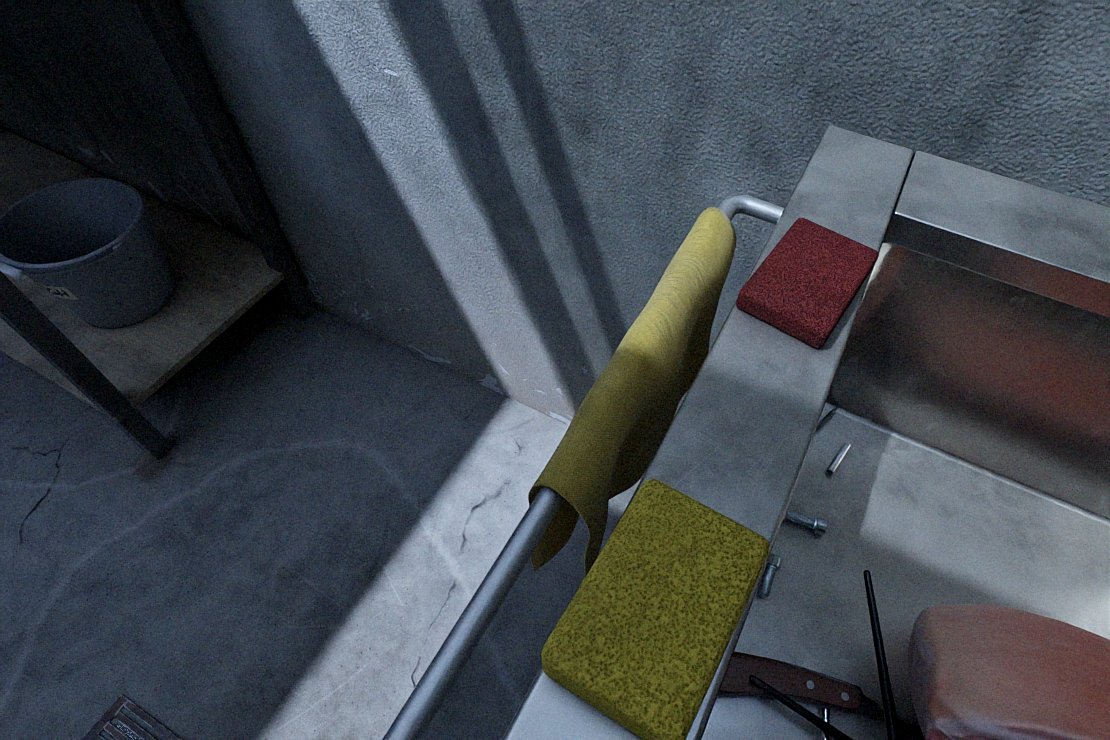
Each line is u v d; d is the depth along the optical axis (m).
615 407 0.406
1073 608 0.588
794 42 0.622
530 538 0.357
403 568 1.212
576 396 1.306
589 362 1.195
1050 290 0.492
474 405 1.437
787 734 0.520
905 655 0.560
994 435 0.634
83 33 1.219
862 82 0.618
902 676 0.549
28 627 1.128
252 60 1.035
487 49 0.801
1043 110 0.563
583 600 0.286
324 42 0.928
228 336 1.535
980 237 0.493
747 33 0.637
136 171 1.545
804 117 0.671
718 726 0.523
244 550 1.222
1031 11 0.519
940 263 0.531
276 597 1.172
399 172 1.061
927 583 0.599
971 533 0.630
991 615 0.495
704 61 0.679
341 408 1.422
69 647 1.110
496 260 1.107
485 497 1.304
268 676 1.092
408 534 1.252
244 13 0.965
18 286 1.384
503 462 1.353
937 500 0.651
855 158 0.550
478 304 1.235
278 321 1.567
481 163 0.954
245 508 1.274
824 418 0.700
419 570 1.210
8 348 1.283
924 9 0.552
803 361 0.414
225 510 1.270
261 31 0.976
